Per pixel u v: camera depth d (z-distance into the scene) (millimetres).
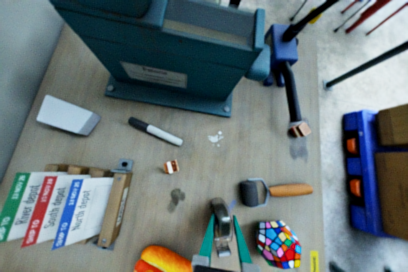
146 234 264
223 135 318
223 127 322
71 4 150
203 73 234
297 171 323
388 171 1009
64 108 260
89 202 223
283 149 329
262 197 303
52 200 208
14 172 258
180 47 186
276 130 336
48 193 204
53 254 242
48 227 205
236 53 182
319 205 315
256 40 170
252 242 284
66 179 222
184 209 280
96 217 233
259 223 266
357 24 1425
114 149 285
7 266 232
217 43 172
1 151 254
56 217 212
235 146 317
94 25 171
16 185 197
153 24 159
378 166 1064
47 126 278
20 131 278
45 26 293
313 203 314
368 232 1022
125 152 287
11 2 236
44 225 201
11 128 263
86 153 278
